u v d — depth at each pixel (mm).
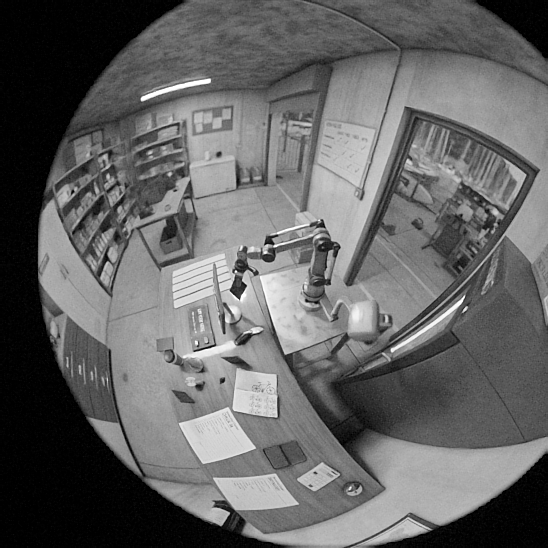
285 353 629
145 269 1535
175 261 1823
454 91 460
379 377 599
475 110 433
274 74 1512
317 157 1822
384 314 363
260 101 2731
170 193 1593
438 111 619
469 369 253
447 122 669
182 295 695
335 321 789
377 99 910
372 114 1015
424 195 4713
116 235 1488
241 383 499
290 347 653
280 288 862
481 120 438
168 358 385
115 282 1125
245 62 903
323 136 1583
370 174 1269
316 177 1962
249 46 555
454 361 294
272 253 563
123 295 1103
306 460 310
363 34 421
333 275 1000
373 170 1229
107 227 1141
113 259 1149
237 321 703
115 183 1264
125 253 1525
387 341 1716
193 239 2206
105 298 790
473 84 337
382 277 2442
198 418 315
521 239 473
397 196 5375
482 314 232
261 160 3956
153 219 1182
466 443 189
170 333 532
